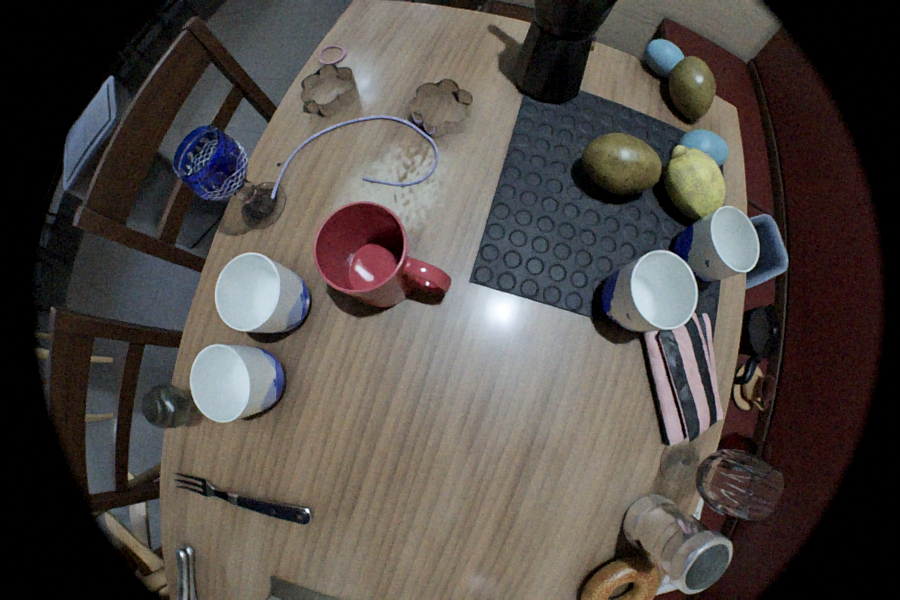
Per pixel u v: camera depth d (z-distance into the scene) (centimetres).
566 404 34.5
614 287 31.2
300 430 33.8
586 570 31.3
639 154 31.0
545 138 39.0
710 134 33.5
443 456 33.6
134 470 96.1
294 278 31.7
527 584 31.1
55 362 27.7
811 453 41.5
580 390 34.8
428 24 42.8
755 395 57.7
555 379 35.0
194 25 36.2
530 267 36.4
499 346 35.5
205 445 33.2
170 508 31.4
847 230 42.8
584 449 33.8
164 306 107.6
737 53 80.5
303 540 31.7
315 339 35.4
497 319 35.9
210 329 35.4
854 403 33.7
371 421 34.1
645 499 31.9
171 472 32.3
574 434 34.0
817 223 53.6
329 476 33.1
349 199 37.9
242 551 31.0
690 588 19.1
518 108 40.1
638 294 35.4
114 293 108.1
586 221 37.3
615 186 33.8
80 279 109.0
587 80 41.2
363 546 31.8
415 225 37.5
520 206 37.5
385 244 36.6
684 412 31.8
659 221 37.5
